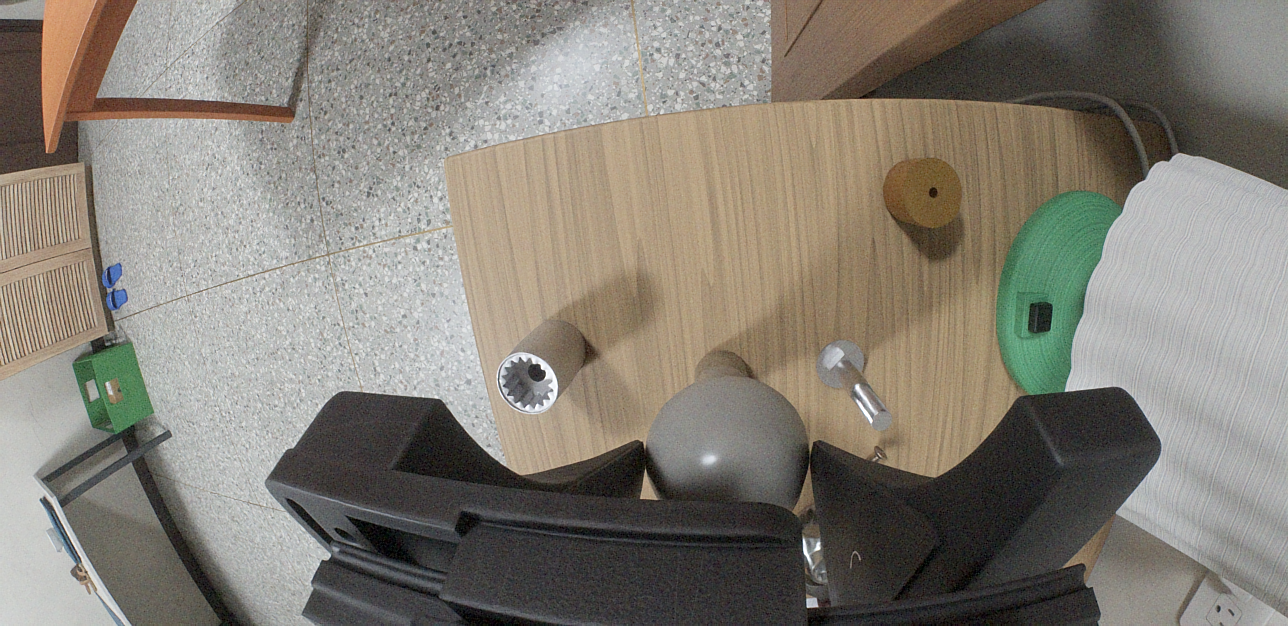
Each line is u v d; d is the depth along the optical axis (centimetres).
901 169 17.9
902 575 6.7
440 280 104.6
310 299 110.6
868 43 32.2
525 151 21.0
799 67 59.1
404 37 89.5
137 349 132.1
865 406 16.9
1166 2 12.6
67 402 107.6
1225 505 5.4
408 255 103.8
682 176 20.7
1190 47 12.2
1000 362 21.2
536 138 20.8
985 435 22.4
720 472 12.5
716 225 21.1
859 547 9.2
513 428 25.1
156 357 130.2
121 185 110.4
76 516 98.1
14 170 66.6
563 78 89.8
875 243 20.5
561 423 24.7
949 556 5.3
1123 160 17.1
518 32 87.7
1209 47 10.6
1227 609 9.2
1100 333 11.0
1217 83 11.0
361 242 104.3
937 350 21.5
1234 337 5.7
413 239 102.6
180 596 153.2
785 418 13.9
